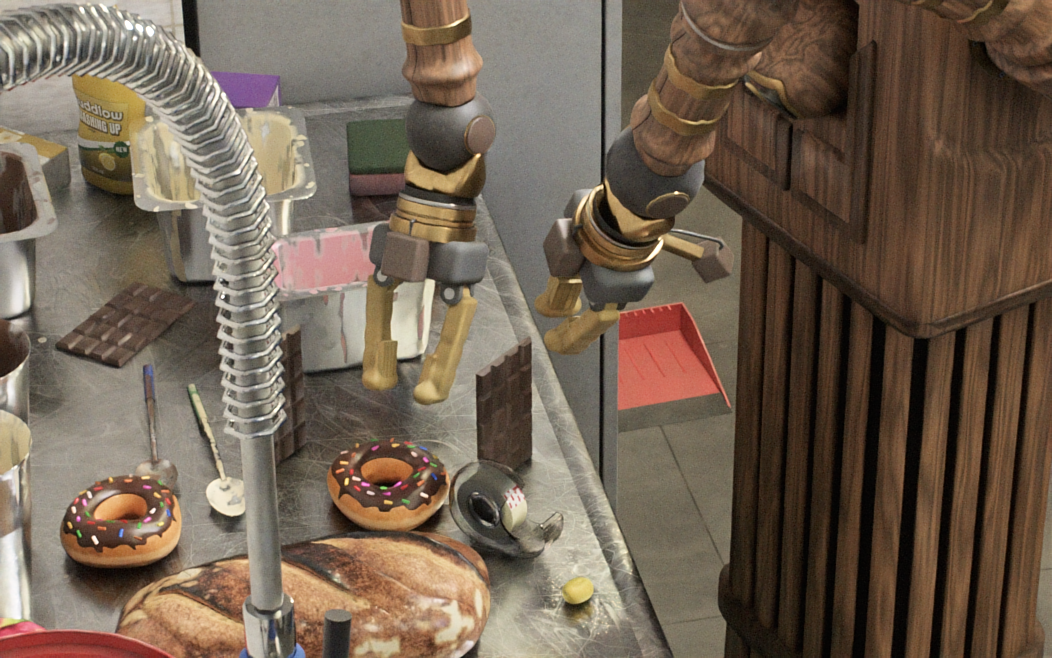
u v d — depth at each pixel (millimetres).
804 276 2559
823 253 2496
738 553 2802
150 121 2911
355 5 3141
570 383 3450
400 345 2731
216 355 2759
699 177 2268
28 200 2825
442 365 2512
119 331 2782
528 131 3264
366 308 2543
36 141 3003
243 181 1311
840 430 2626
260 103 2959
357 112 3128
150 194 2799
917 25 2291
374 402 2696
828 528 2653
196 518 2556
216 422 2672
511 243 3334
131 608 2353
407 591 2346
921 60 2301
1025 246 2433
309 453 2632
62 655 2144
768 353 2646
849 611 2666
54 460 2626
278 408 1390
